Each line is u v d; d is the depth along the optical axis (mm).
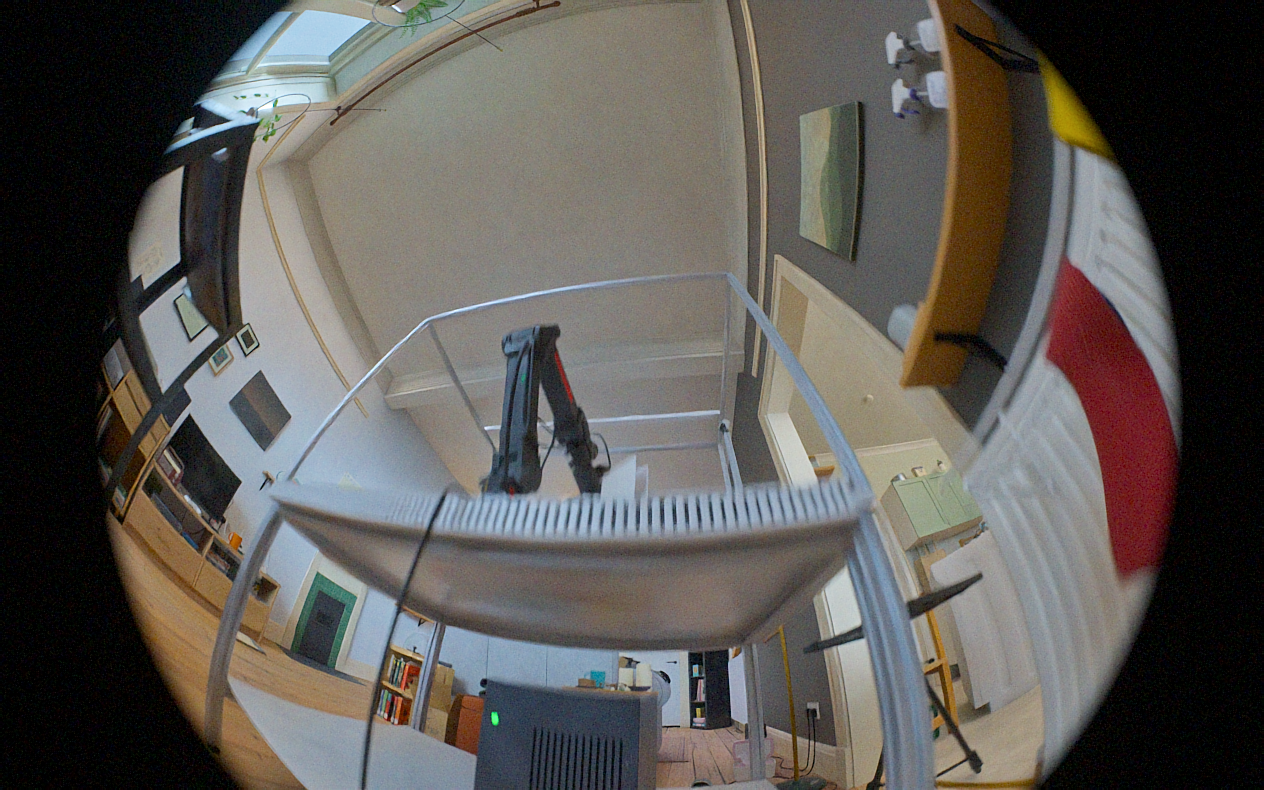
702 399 2922
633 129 1468
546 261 2073
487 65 1060
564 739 274
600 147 1548
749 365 2277
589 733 282
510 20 804
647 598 522
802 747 907
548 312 2348
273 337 1368
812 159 780
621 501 326
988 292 315
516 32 910
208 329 713
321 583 1596
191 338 558
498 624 875
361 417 2418
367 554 546
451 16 586
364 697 1101
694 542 305
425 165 1496
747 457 2576
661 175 1676
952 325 374
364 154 1302
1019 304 251
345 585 1848
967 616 741
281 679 504
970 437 402
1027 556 183
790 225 1163
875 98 382
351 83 689
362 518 338
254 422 1204
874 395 2796
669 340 2479
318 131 926
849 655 858
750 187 1539
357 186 1469
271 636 889
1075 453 123
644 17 898
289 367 1563
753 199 1544
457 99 1200
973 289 321
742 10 650
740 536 297
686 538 299
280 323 1423
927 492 2457
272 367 1385
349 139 1163
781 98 818
